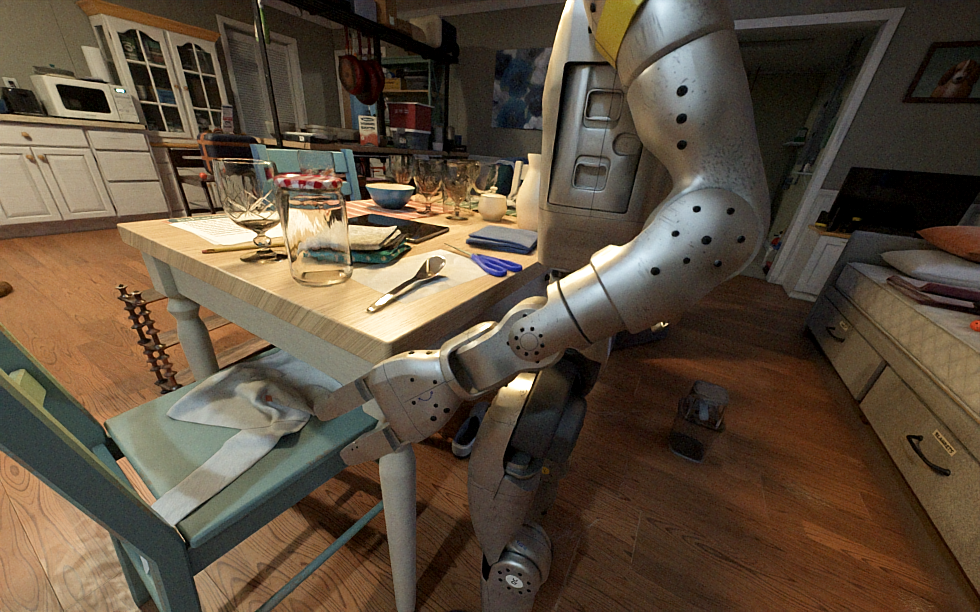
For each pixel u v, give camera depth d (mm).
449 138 3706
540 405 394
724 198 211
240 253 613
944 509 976
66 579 779
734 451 1292
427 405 311
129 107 3108
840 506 1111
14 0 2767
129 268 2411
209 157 2407
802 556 956
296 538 895
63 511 911
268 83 2375
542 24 3564
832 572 923
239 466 564
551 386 409
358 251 625
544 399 398
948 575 940
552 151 334
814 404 1598
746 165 211
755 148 212
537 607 800
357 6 2618
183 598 477
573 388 451
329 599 783
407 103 3104
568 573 871
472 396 299
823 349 1938
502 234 816
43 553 821
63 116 2812
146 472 544
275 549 868
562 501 1050
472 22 3911
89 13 3039
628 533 976
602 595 833
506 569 529
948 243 1627
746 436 1370
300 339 562
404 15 4257
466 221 1035
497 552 524
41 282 2109
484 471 447
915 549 1000
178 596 471
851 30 3366
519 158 3137
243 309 635
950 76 2400
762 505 1092
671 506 1064
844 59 4054
